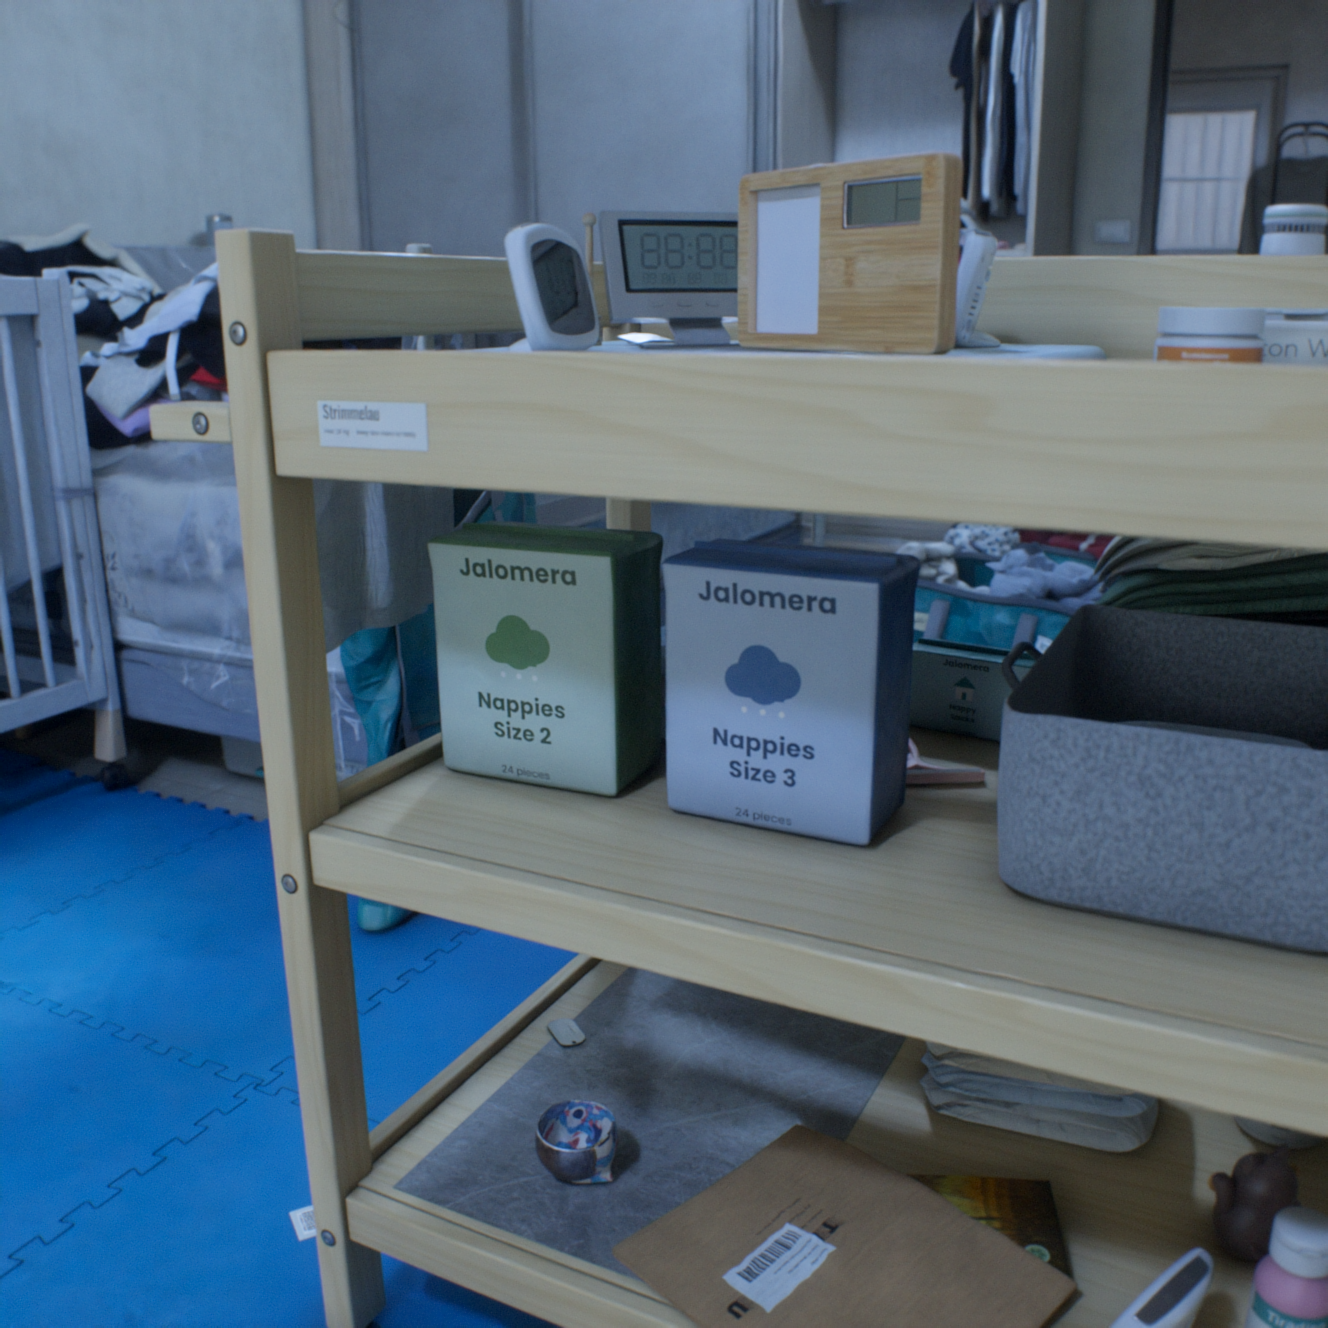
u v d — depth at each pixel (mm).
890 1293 909
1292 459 580
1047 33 3719
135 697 2348
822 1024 1284
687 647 925
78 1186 1280
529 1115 1141
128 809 2269
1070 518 633
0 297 2019
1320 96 6402
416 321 1001
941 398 648
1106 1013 693
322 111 4932
